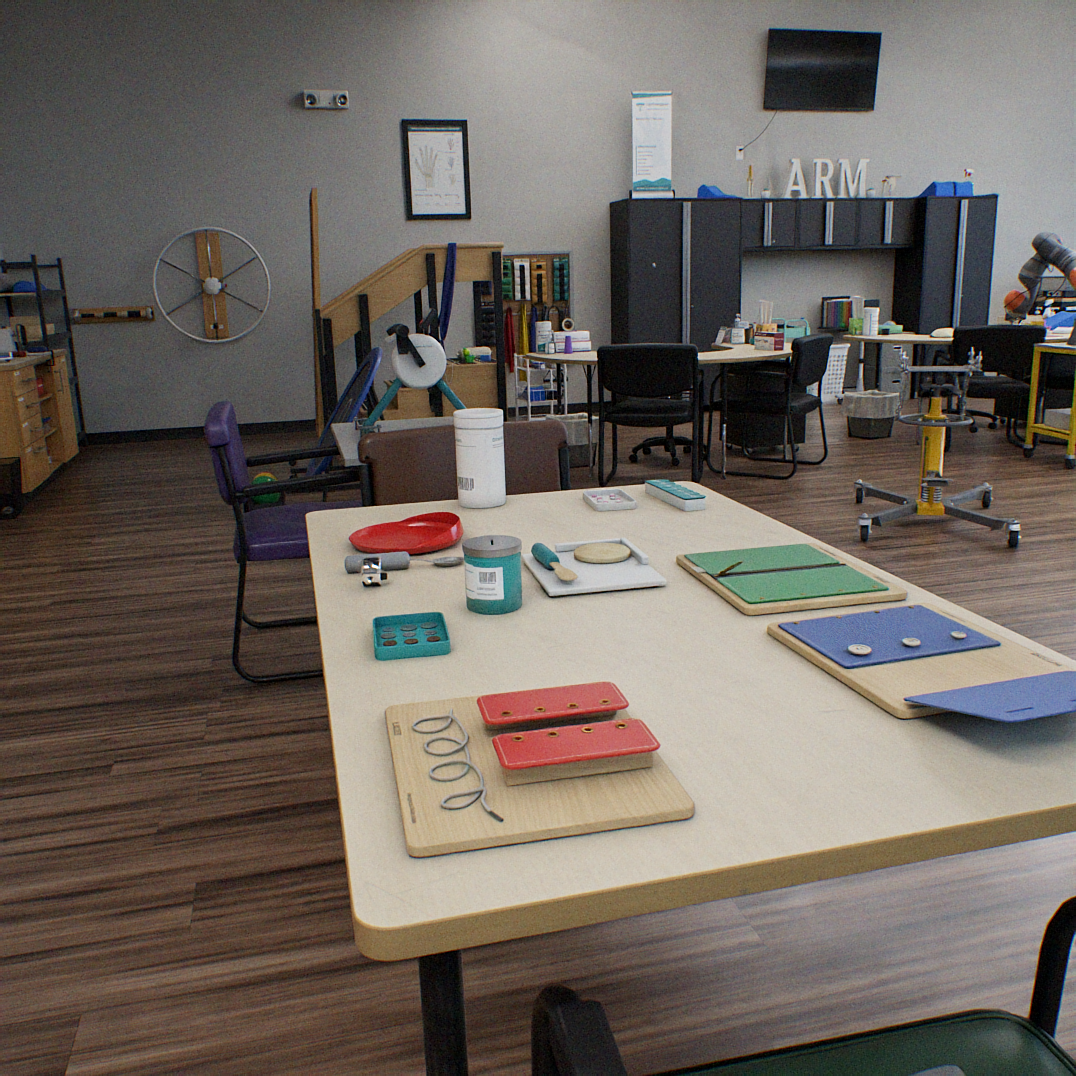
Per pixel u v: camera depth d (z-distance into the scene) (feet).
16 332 21.126
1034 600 12.143
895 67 30.035
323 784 8.189
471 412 6.971
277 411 27.965
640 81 28.275
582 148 28.321
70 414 23.183
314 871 6.970
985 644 4.051
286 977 5.901
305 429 28.259
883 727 3.473
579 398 30.050
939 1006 5.502
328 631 4.613
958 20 30.174
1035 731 3.405
